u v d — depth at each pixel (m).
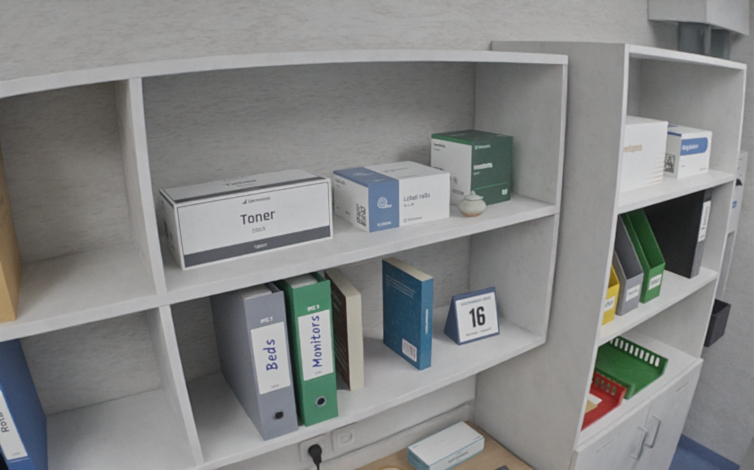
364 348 1.358
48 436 0.961
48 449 0.922
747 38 1.850
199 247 0.908
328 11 1.152
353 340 1.142
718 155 1.618
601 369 1.795
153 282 0.816
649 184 1.402
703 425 2.349
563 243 1.344
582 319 1.328
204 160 1.099
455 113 1.420
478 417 1.793
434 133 1.295
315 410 1.054
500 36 1.432
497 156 1.243
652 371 1.753
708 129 1.631
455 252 1.554
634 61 1.778
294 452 1.377
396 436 1.619
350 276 1.380
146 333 1.124
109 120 0.968
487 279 1.537
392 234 1.075
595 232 1.248
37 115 0.885
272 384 0.982
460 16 1.343
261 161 1.170
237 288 0.884
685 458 2.412
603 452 1.506
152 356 1.145
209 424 1.052
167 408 1.097
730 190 1.601
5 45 0.812
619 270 1.410
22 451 0.741
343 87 1.226
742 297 2.105
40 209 0.934
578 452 1.405
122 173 1.011
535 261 1.359
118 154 0.996
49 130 0.906
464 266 1.589
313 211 1.015
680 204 1.637
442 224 1.132
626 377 1.734
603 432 1.476
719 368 2.248
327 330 1.016
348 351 1.146
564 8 1.540
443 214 1.169
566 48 1.208
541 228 1.321
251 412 1.048
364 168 1.200
